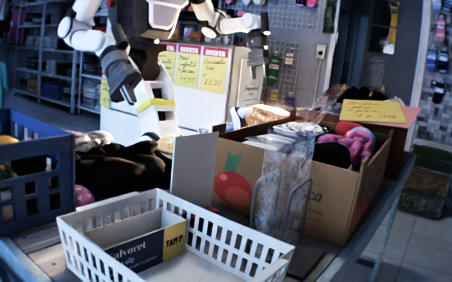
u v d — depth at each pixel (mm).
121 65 1024
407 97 3927
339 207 668
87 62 4379
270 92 3491
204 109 2447
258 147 738
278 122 1094
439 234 2247
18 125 761
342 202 664
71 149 637
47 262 505
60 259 521
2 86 3104
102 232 520
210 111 2424
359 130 897
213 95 2393
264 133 1023
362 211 789
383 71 4035
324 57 3129
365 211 849
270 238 512
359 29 7179
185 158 642
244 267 578
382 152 887
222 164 787
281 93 3431
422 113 2763
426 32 2637
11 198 554
